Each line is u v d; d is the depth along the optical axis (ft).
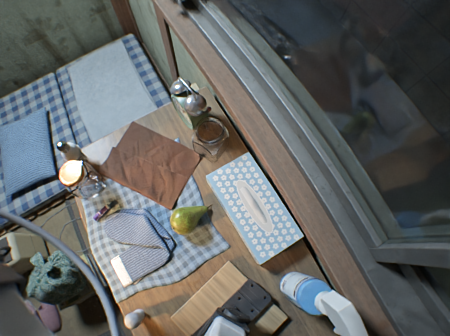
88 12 4.352
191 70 2.617
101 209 1.852
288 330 1.642
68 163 1.650
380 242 1.136
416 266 1.098
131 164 1.990
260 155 1.466
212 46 1.660
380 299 1.165
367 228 1.157
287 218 1.721
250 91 1.502
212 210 1.894
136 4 3.681
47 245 4.155
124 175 1.951
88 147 2.050
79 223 4.272
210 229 1.852
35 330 0.413
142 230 1.790
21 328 0.398
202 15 1.703
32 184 4.017
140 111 4.511
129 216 1.852
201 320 1.628
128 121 4.456
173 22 1.767
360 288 1.232
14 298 0.444
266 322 1.619
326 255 1.287
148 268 1.745
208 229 1.852
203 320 1.628
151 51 4.850
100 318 3.814
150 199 1.919
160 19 2.532
